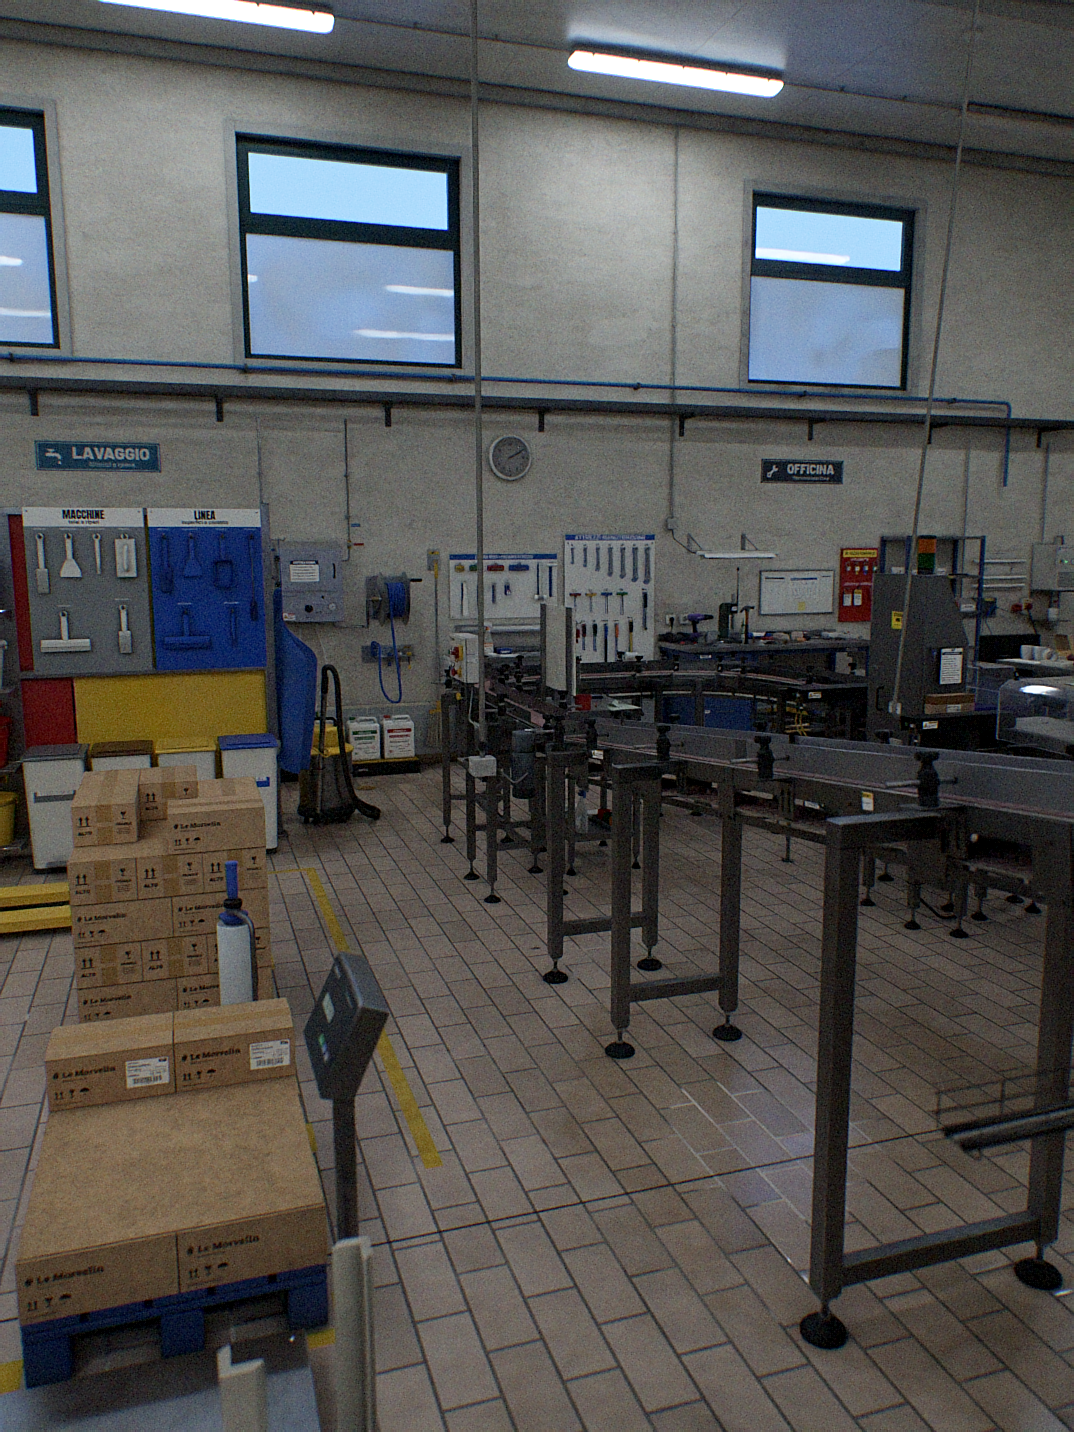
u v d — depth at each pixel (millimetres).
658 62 7387
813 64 7541
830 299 9101
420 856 5901
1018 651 9964
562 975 4192
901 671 4706
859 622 9550
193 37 7109
